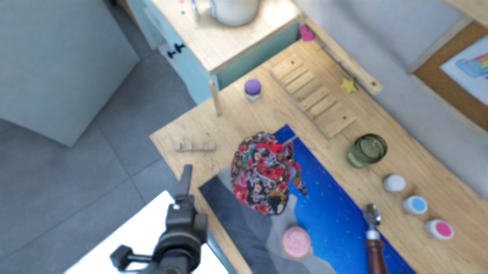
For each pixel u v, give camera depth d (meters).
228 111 0.726
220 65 0.724
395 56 0.623
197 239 0.398
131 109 1.553
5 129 1.508
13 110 1.127
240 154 0.589
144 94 1.588
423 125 0.672
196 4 0.790
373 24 0.623
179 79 1.625
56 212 1.356
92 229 1.327
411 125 0.704
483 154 0.598
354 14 0.651
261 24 0.766
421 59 0.562
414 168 0.672
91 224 1.335
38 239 1.316
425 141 0.697
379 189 0.653
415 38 0.560
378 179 0.662
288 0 0.797
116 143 1.481
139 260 0.385
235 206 0.636
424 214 0.634
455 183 0.660
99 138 1.491
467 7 0.237
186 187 0.454
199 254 0.381
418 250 0.608
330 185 0.655
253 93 0.689
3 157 1.454
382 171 0.669
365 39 0.667
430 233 0.607
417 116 0.671
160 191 1.390
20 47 1.053
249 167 0.541
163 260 0.362
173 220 0.394
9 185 1.405
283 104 0.733
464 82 0.519
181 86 1.608
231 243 0.610
